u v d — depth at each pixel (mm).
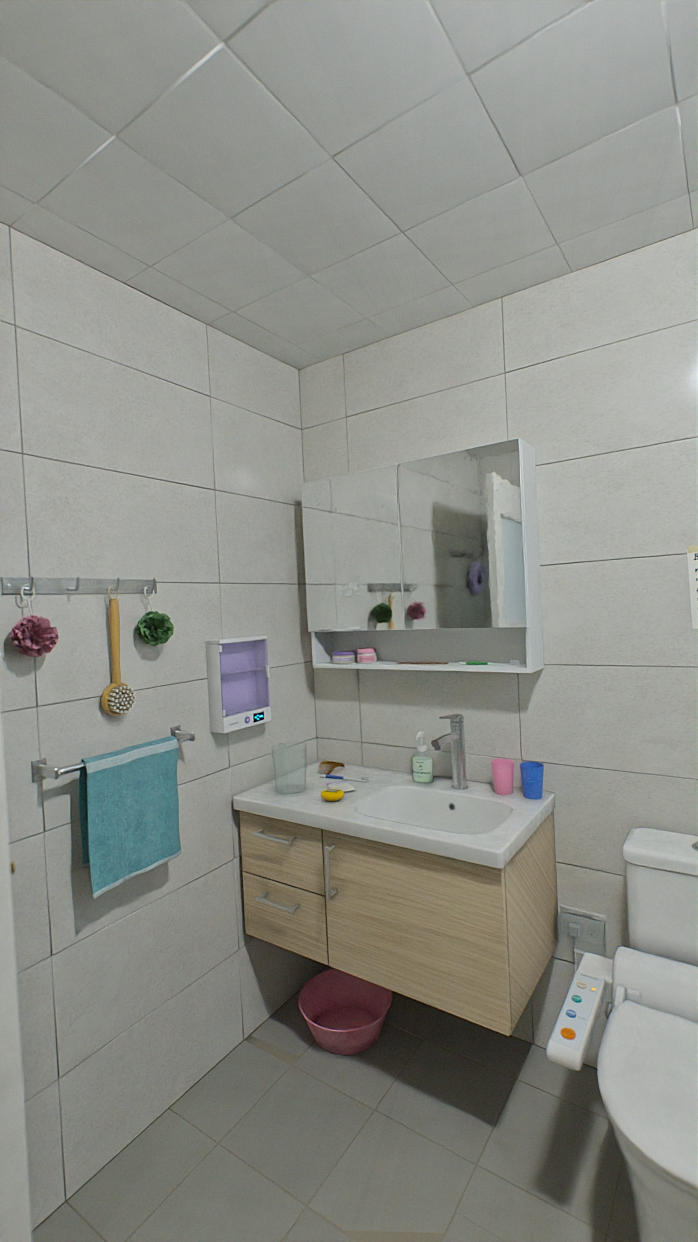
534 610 1682
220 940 1820
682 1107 1052
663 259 1524
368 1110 1605
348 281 1645
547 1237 1264
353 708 2151
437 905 1471
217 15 897
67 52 944
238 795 1857
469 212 1378
